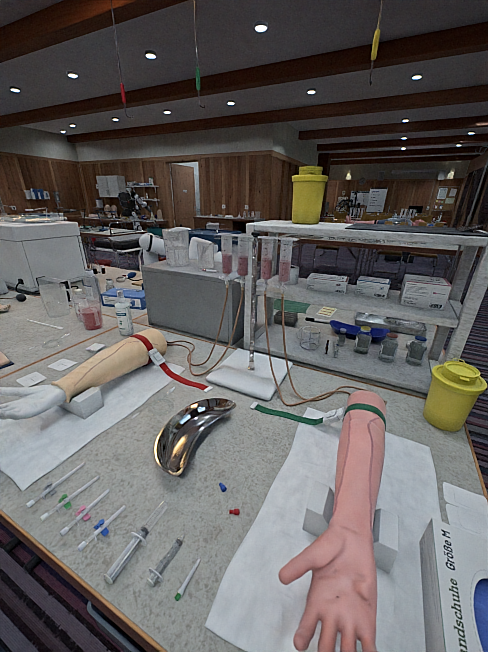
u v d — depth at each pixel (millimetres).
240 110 5276
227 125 5695
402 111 5164
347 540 408
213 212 6770
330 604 351
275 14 2536
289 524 501
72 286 1775
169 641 368
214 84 3807
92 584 420
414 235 708
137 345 891
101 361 796
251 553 459
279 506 530
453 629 332
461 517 517
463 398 663
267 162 5806
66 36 2636
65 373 921
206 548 466
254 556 455
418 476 593
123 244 3675
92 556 453
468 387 657
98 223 8649
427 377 882
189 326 1174
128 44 3076
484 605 359
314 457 632
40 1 2422
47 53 3301
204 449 651
